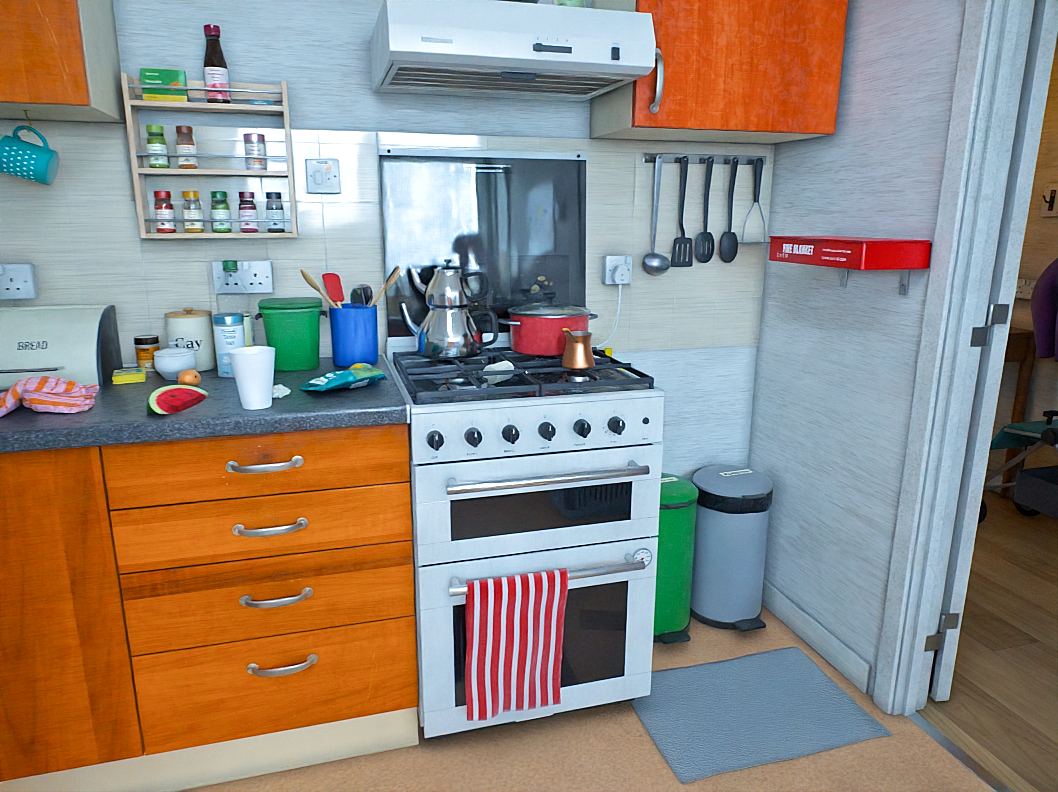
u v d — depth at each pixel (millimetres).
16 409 1492
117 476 1430
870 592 1995
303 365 1862
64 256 1815
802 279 2191
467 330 1877
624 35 1619
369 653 1670
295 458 1515
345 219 1978
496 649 1642
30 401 1453
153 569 1491
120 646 1508
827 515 2148
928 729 1885
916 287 1774
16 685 1469
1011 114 1602
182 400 1518
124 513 1450
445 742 1837
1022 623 2380
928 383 1739
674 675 2097
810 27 1892
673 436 2433
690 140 2167
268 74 1854
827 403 2117
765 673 2108
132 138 1732
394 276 1930
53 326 1699
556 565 1719
